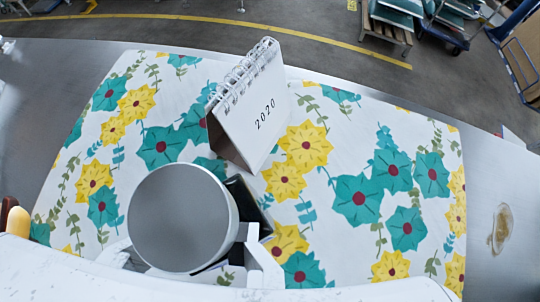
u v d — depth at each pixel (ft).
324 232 0.764
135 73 1.027
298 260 0.718
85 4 5.746
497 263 0.705
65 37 5.212
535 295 0.622
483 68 5.658
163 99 0.962
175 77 1.020
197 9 5.650
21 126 0.856
